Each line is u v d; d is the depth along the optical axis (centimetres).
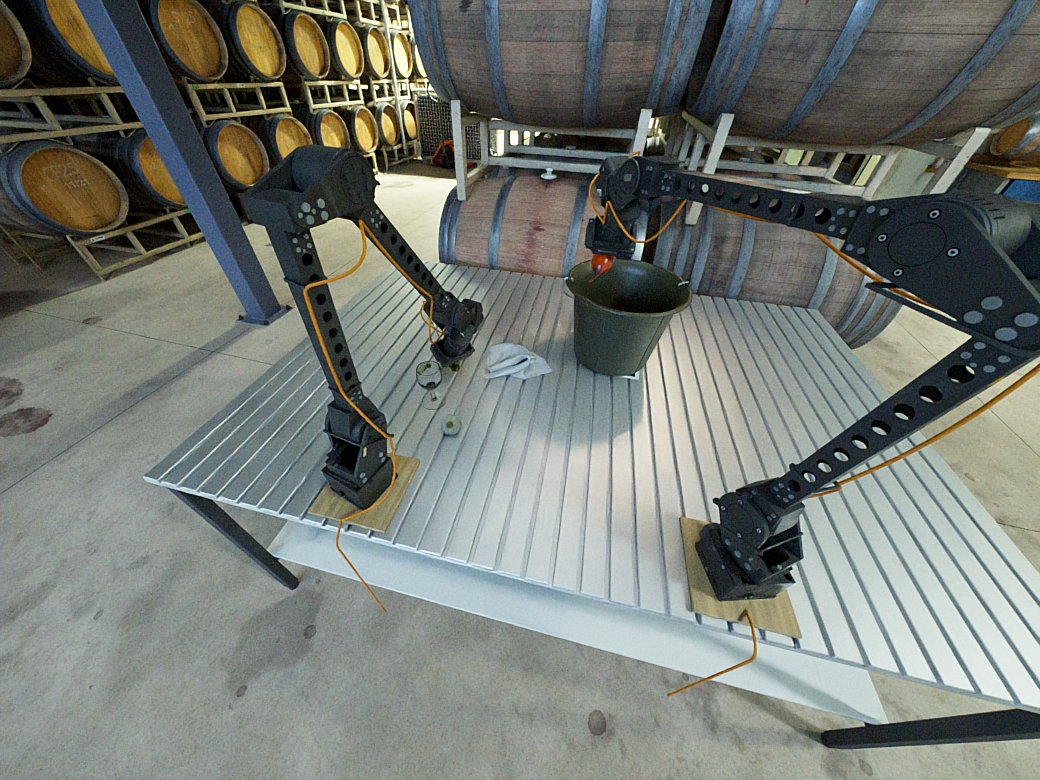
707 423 87.1
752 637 53.3
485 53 115.0
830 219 35.1
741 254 136.1
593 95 119.2
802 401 92.1
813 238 131.6
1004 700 48.0
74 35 236.3
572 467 75.1
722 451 79.2
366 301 126.0
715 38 137.8
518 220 152.0
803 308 129.8
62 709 94.3
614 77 112.9
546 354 105.0
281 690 98.6
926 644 52.6
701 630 93.2
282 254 41.3
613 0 98.3
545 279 142.7
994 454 168.0
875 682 102.8
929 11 84.6
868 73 95.8
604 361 94.4
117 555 124.4
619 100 120.6
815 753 91.6
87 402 179.7
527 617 94.5
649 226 186.6
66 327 229.6
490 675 102.3
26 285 271.0
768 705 98.6
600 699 98.9
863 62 94.3
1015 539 136.4
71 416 172.4
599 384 95.3
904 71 93.6
